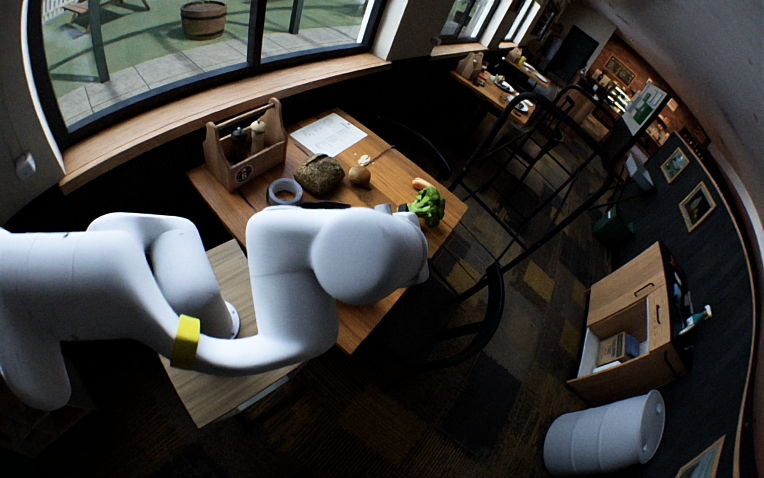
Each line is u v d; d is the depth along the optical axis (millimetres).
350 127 1272
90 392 783
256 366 182
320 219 214
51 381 97
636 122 3857
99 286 132
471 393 1356
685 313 1017
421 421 1205
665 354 878
